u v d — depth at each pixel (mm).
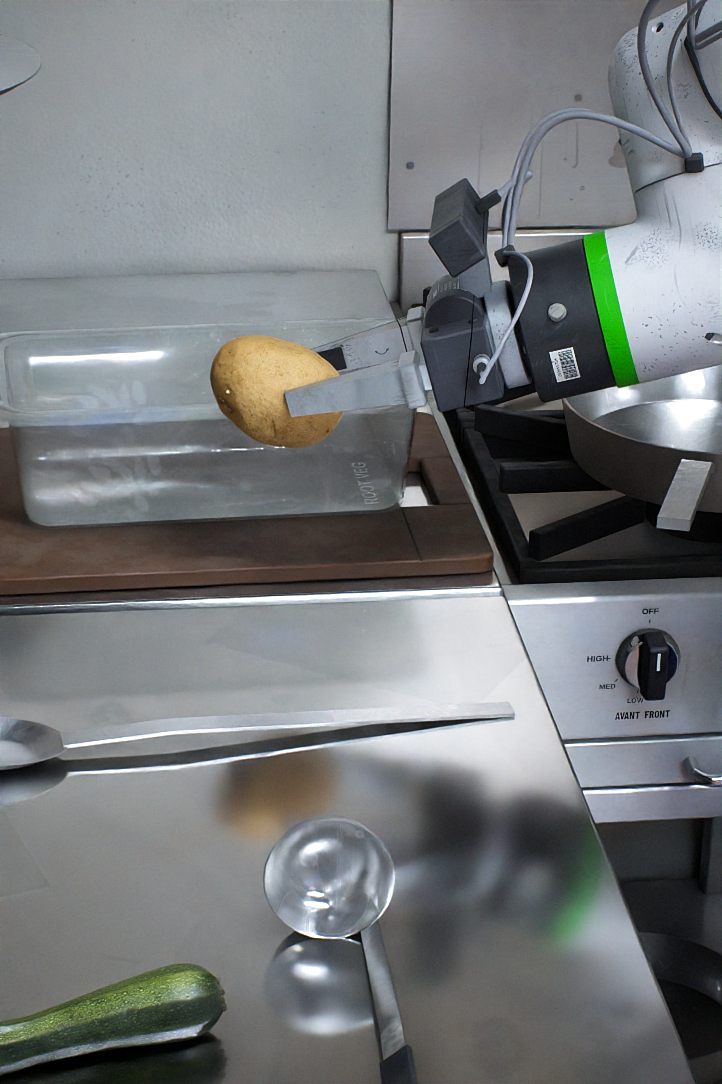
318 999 1329
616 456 1928
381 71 2344
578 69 2360
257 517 1854
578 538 1912
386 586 1783
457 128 2370
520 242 2408
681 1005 2516
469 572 1802
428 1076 1270
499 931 1390
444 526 1846
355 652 1690
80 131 2332
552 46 2348
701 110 1591
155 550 1799
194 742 1575
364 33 2326
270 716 1586
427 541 1822
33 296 2324
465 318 1644
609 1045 1297
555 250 1648
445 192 1699
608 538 1999
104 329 2247
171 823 1487
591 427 1936
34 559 1782
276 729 1592
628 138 1641
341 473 1931
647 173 1629
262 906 1409
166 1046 1289
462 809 1508
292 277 2385
